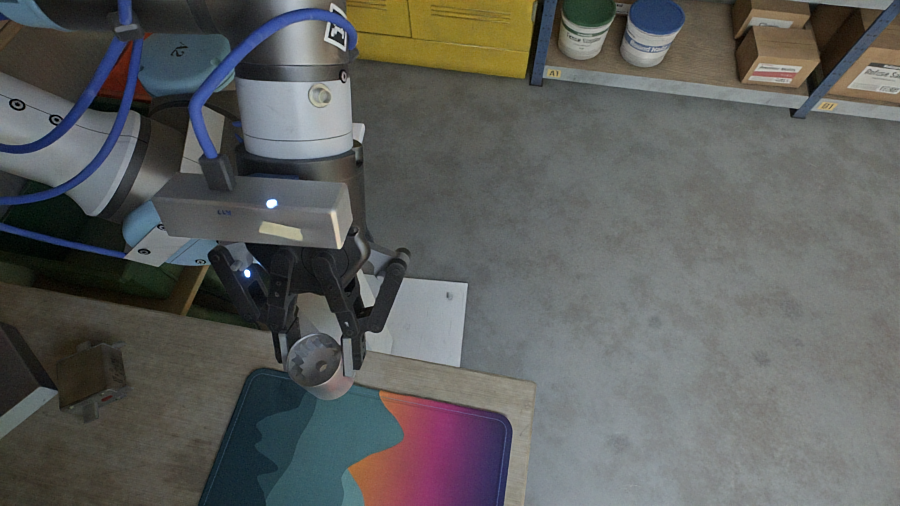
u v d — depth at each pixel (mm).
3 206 895
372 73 1918
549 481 1229
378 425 446
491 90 1864
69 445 445
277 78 245
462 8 1666
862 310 1426
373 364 476
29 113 317
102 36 1043
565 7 1688
